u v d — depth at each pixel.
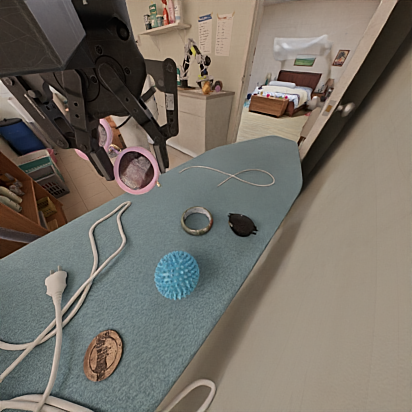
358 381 0.054
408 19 0.633
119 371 0.148
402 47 0.566
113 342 0.164
